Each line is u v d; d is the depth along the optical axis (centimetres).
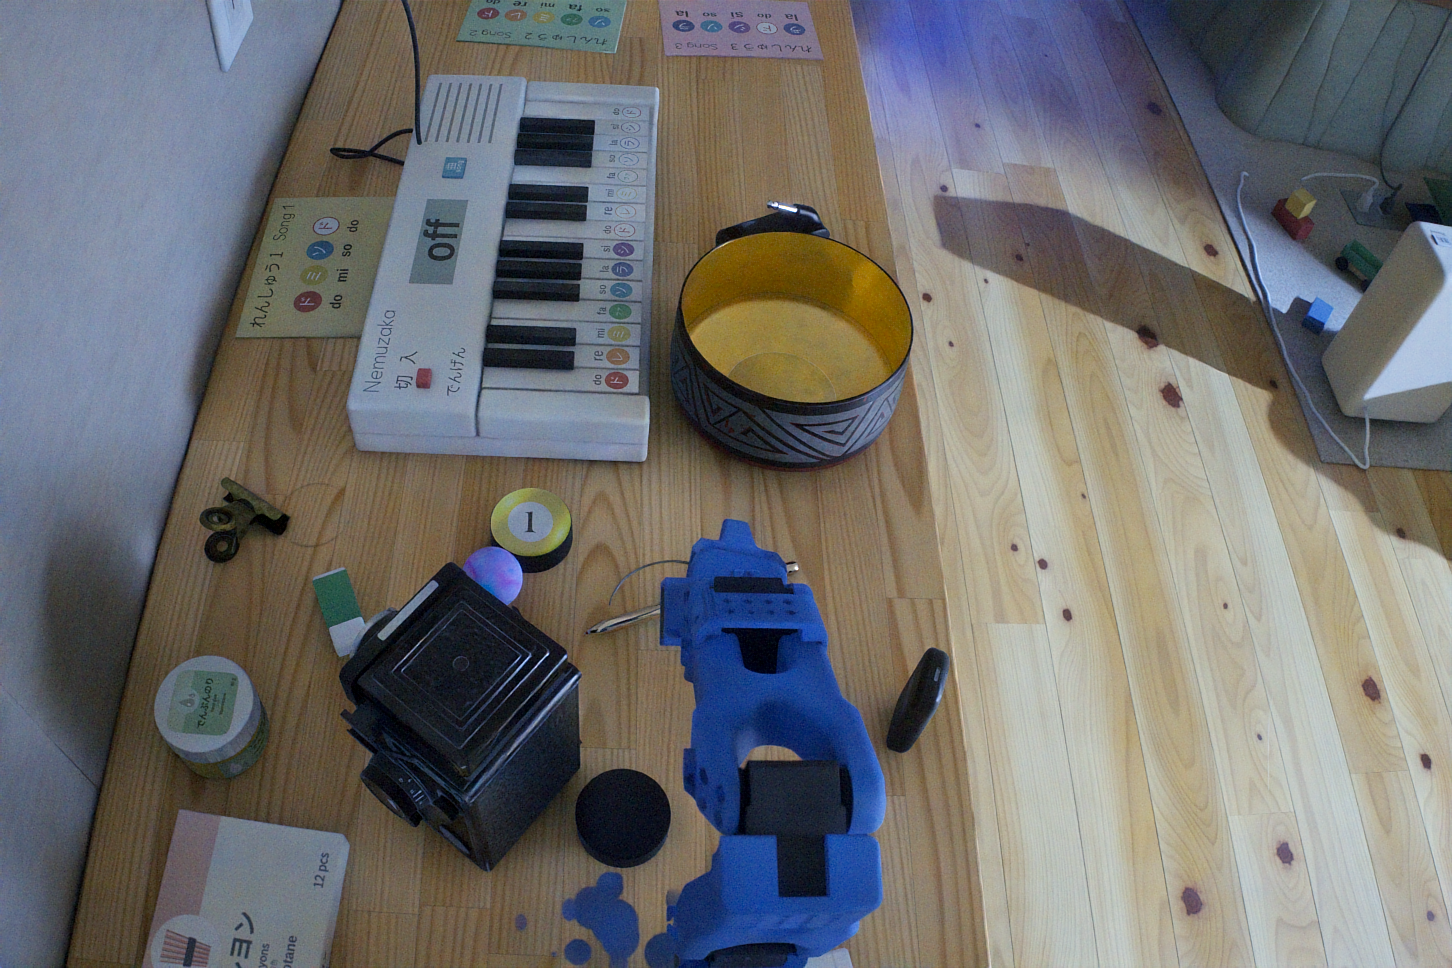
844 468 77.0
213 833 56.7
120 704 62.0
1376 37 211.6
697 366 70.7
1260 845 140.5
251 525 68.8
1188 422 181.0
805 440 71.2
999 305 191.0
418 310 74.4
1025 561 162.2
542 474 74.2
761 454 72.6
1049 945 131.0
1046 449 174.3
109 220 58.1
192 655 64.2
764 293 82.1
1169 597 161.3
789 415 69.5
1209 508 171.4
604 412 71.7
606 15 104.3
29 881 50.3
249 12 76.0
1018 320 189.5
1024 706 149.2
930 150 213.1
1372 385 176.1
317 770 61.4
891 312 77.4
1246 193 218.5
